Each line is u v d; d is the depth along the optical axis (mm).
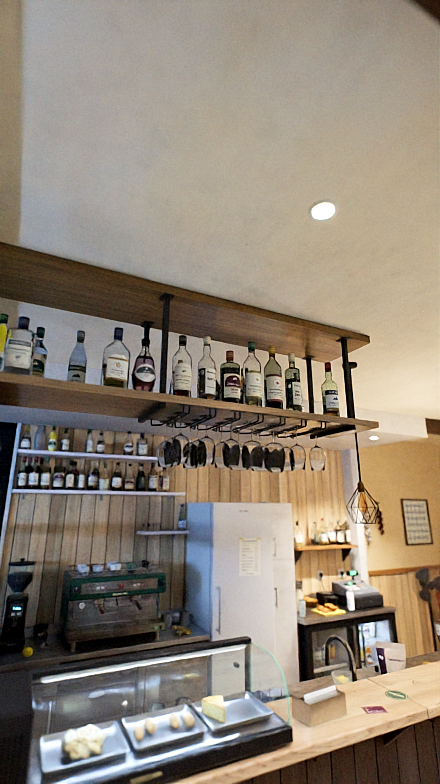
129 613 3102
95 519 3515
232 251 1461
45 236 1384
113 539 3541
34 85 890
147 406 1615
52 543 3321
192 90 899
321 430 2101
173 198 1212
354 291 1728
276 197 1207
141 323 1932
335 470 4863
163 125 982
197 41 805
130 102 926
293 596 3615
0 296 1689
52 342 2270
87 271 1525
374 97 914
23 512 3284
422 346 2311
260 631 3308
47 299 1712
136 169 1109
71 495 3477
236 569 3348
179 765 1153
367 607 3965
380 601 4040
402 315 1941
